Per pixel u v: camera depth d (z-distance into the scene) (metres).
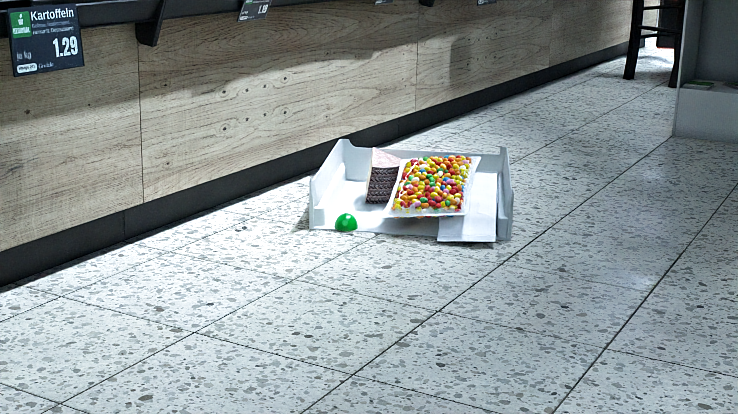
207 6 2.040
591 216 2.355
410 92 3.050
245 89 2.296
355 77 2.737
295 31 2.441
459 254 2.062
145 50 1.978
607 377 1.514
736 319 1.751
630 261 2.044
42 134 1.775
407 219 2.269
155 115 2.036
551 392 1.462
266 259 2.003
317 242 2.117
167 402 1.403
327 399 1.424
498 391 1.461
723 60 3.406
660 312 1.776
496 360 1.565
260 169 2.500
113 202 1.966
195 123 2.154
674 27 5.156
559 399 1.440
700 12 3.370
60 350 1.560
